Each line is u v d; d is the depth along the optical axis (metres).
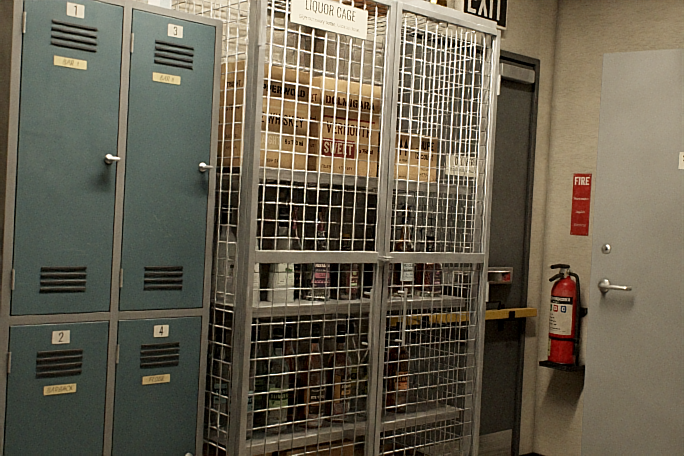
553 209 4.242
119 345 2.300
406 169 3.067
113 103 2.256
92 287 2.241
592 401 3.750
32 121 2.117
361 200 3.441
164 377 2.395
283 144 2.706
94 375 2.257
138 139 2.309
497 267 4.018
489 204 3.069
